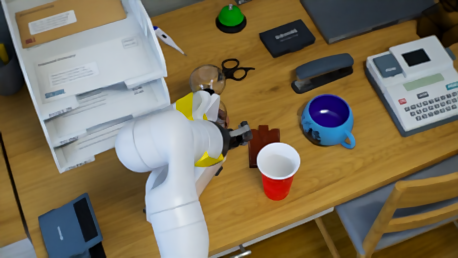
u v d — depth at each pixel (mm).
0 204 1378
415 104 1435
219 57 1590
